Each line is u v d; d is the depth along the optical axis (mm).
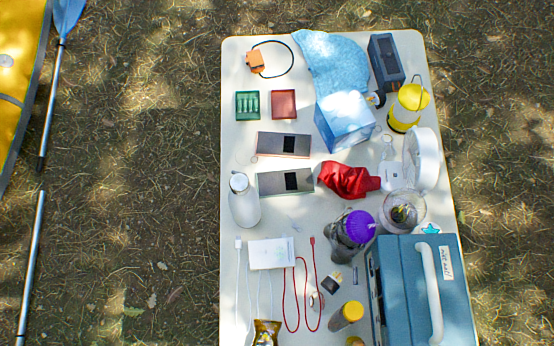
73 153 2058
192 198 1973
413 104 1156
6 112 1897
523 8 2294
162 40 2269
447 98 2125
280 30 2278
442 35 2251
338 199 1220
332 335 1099
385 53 1297
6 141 1882
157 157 2044
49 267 1875
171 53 2241
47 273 1866
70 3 2333
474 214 1926
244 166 1258
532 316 1777
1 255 1899
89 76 2201
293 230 1192
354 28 2274
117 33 2282
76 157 2051
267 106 1324
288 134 1279
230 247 1179
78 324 1796
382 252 977
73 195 1975
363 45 1393
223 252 1175
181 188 1990
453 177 1986
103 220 1945
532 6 2300
